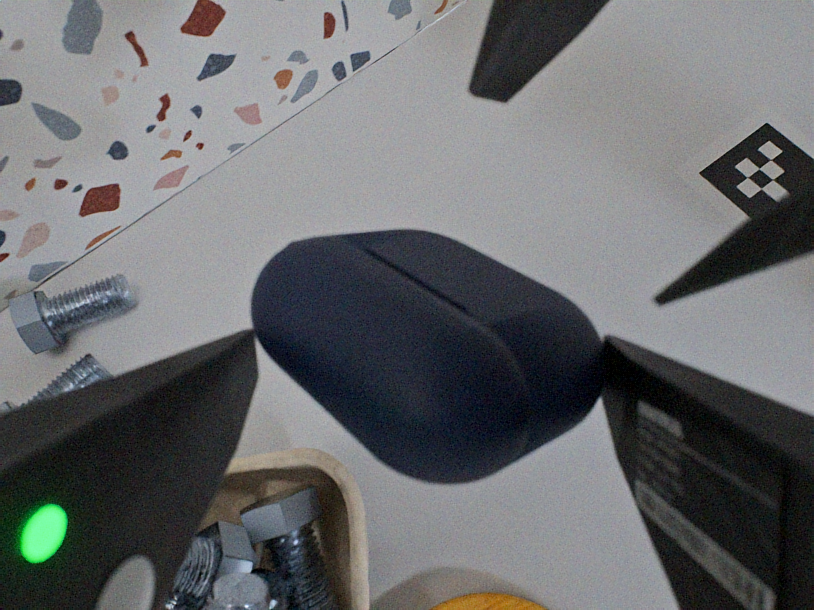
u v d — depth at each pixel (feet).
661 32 1.189
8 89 0.758
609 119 1.112
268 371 0.950
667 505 0.262
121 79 0.853
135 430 0.236
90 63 0.805
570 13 0.281
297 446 0.902
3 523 0.177
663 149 1.081
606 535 0.836
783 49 1.159
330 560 0.771
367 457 0.891
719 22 1.193
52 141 0.851
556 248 1.013
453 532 0.846
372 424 0.261
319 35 1.044
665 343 0.940
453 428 0.249
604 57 1.170
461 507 0.858
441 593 0.816
